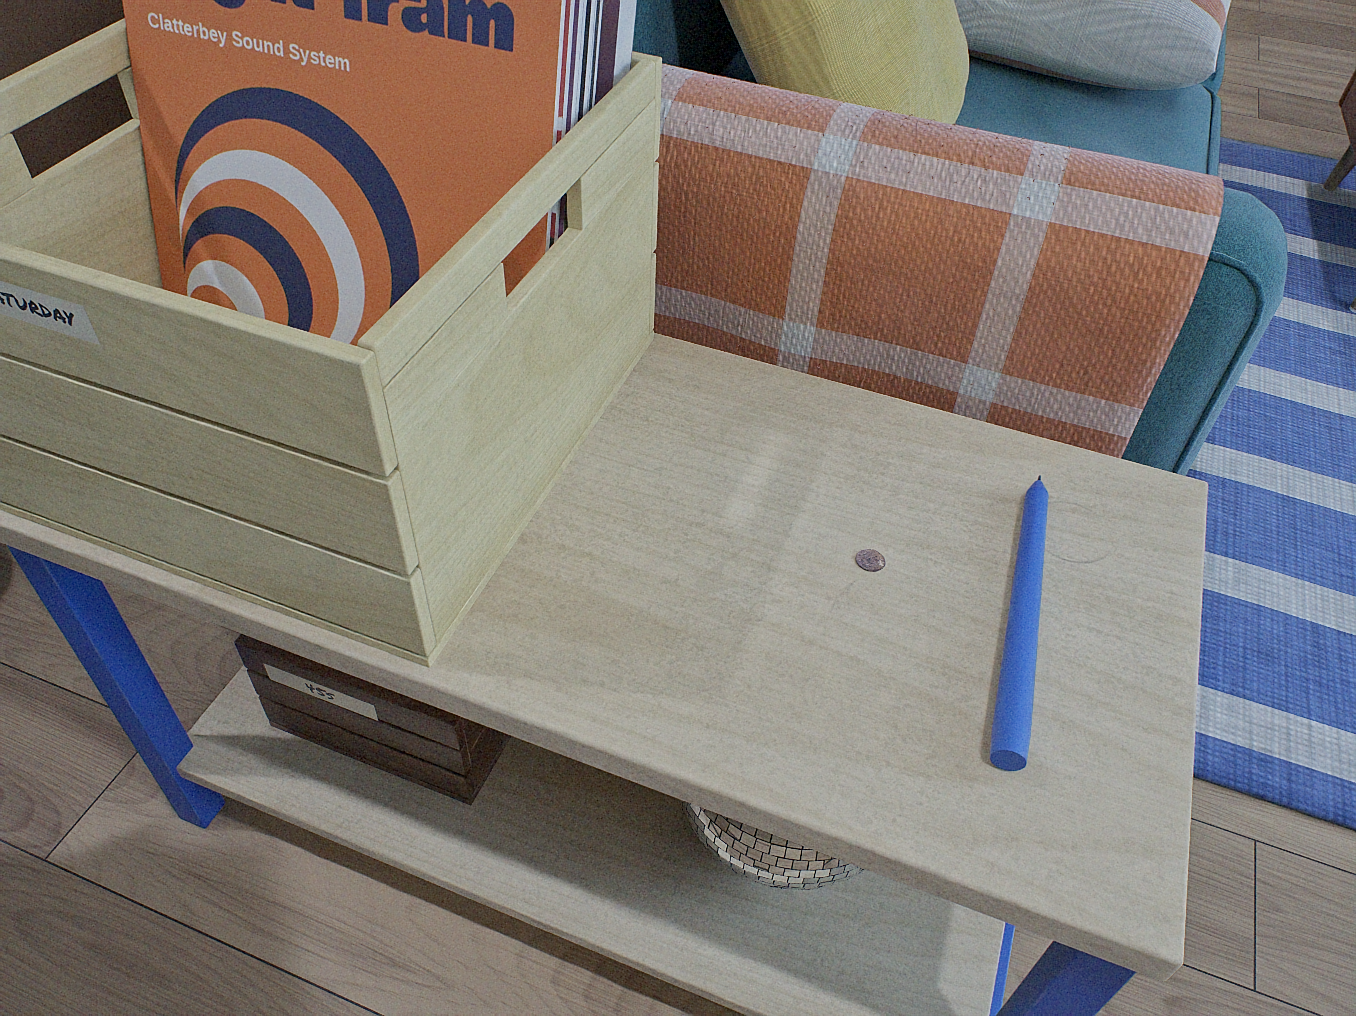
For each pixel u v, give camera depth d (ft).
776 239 2.715
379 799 3.092
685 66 3.466
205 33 2.216
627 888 2.933
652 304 2.743
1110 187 2.472
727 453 2.544
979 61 4.334
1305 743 3.726
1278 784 3.608
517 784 3.142
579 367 2.372
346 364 1.539
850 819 1.888
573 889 2.925
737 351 3.009
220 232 2.454
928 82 3.275
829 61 3.034
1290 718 3.797
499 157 2.115
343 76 2.151
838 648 2.151
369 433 1.631
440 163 2.168
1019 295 2.569
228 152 2.339
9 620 3.931
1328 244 6.095
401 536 1.802
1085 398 2.701
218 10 2.180
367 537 1.838
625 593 2.231
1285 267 2.459
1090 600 2.264
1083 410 2.727
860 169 2.591
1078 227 2.465
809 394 2.709
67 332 1.752
